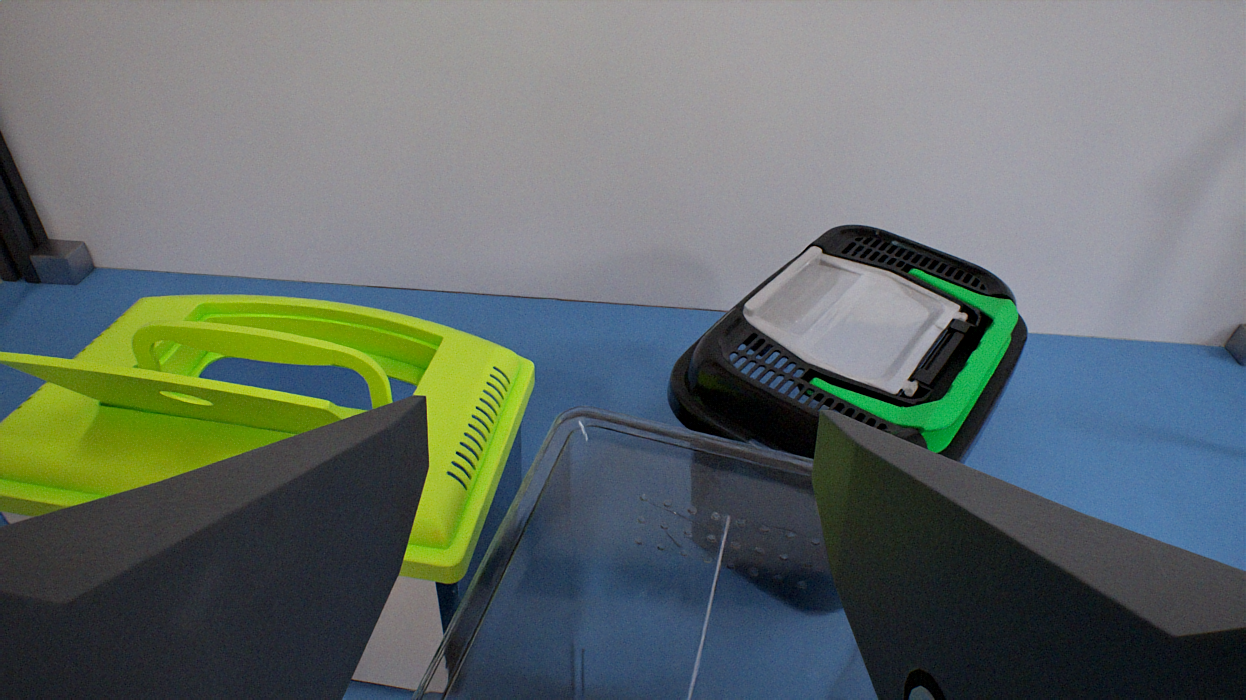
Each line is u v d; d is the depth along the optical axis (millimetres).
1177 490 736
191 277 891
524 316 877
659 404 779
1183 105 754
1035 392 835
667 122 775
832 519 93
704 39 726
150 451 442
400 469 88
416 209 840
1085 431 792
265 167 814
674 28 720
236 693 60
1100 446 776
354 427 83
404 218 847
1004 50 726
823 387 517
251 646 62
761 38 724
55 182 829
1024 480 732
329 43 735
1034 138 778
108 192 835
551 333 857
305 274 894
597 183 817
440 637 483
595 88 756
